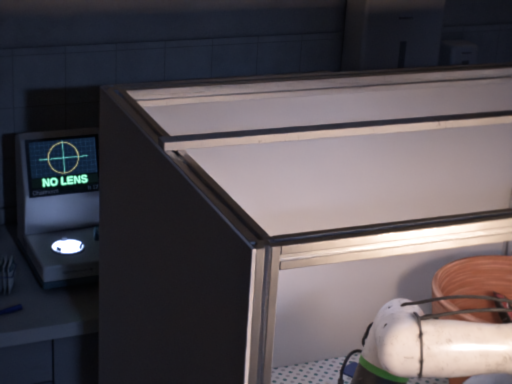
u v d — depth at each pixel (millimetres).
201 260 1779
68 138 2894
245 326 1619
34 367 2664
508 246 2864
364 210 2675
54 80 3074
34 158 2861
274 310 1619
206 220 1738
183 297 1888
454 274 2569
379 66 3351
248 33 3281
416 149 2668
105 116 2271
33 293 2770
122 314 2293
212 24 3221
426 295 2852
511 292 2625
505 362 1905
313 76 2465
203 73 3258
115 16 3088
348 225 2674
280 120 2492
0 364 2622
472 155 2741
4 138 3076
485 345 1903
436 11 3364
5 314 2659
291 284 2673
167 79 3217
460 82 2596
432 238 1696
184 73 3232
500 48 3682
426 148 2678
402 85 2536
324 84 2456
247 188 2525
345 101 2540
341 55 3434
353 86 2492
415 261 2796
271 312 1618
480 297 1956
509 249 2861
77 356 2703
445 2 3370
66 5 3018
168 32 3173
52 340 2670
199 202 1762
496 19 3642
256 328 1619
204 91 2348
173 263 1924
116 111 2186
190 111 2397
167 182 1912
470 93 2668
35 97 3069
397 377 2051
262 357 1650
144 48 3151
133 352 2238
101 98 2289
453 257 2840
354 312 2781
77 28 3055
